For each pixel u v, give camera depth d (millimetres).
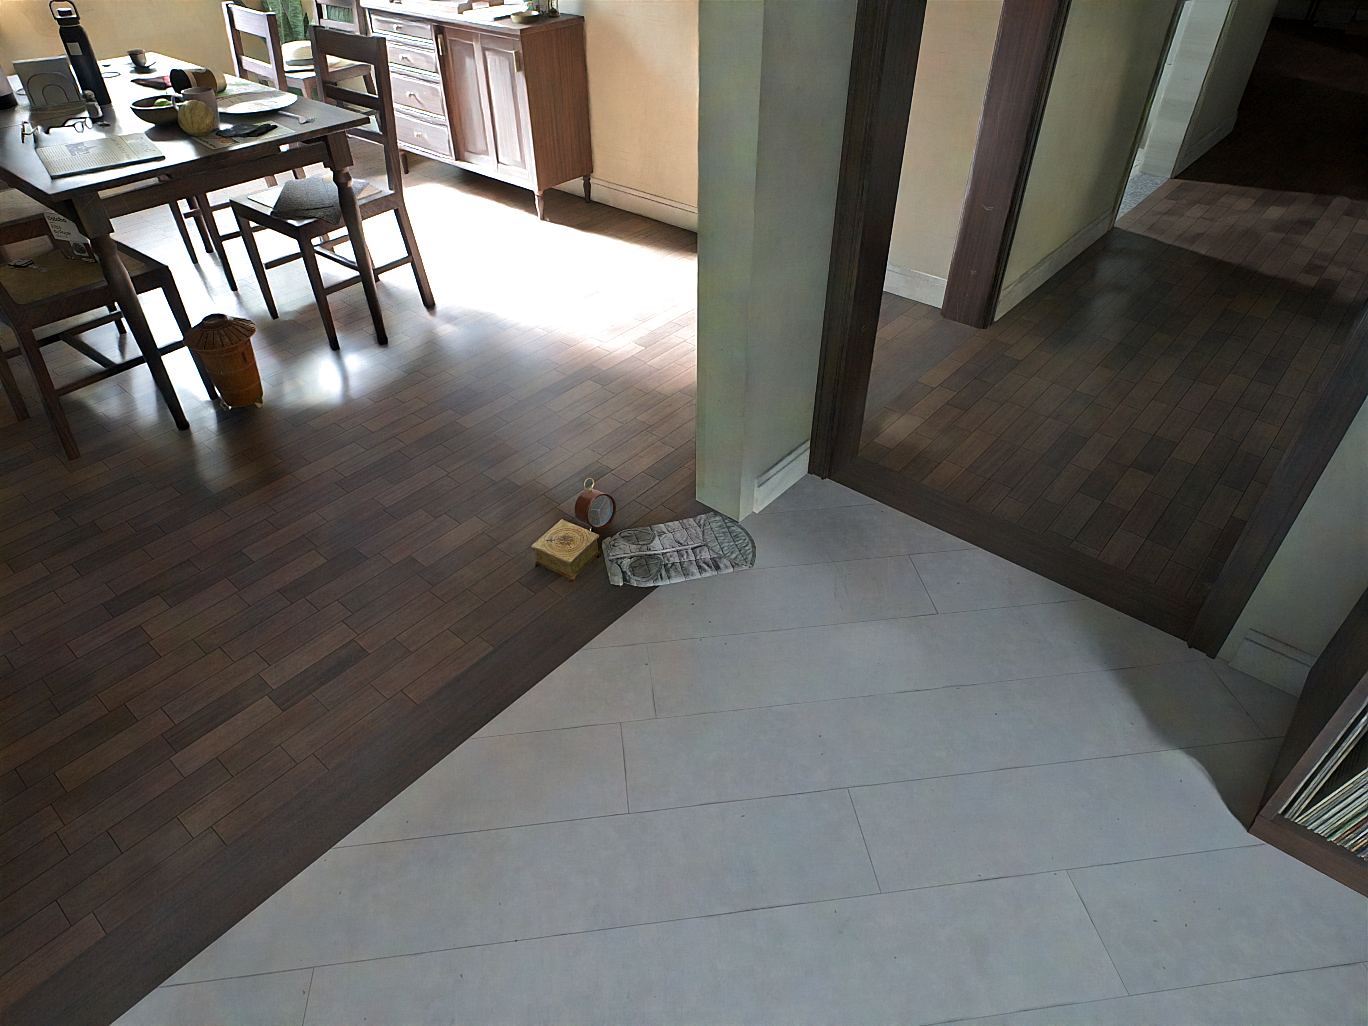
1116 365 2889
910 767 1673
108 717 1786
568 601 2039
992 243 2917
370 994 1358
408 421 2661
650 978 1373
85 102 2756
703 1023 1321
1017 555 2150
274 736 1745
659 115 3692
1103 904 1459
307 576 2116
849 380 2235
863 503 2320
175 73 2720
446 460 2496
